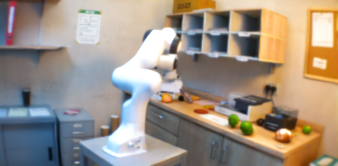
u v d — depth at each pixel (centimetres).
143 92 108.5
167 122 175.7
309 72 135.6
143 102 111.8
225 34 165.4
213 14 174.7
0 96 170.7
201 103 190.1
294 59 145.5
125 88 113.5
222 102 182.5
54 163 173.9
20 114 156.9
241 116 146.1
